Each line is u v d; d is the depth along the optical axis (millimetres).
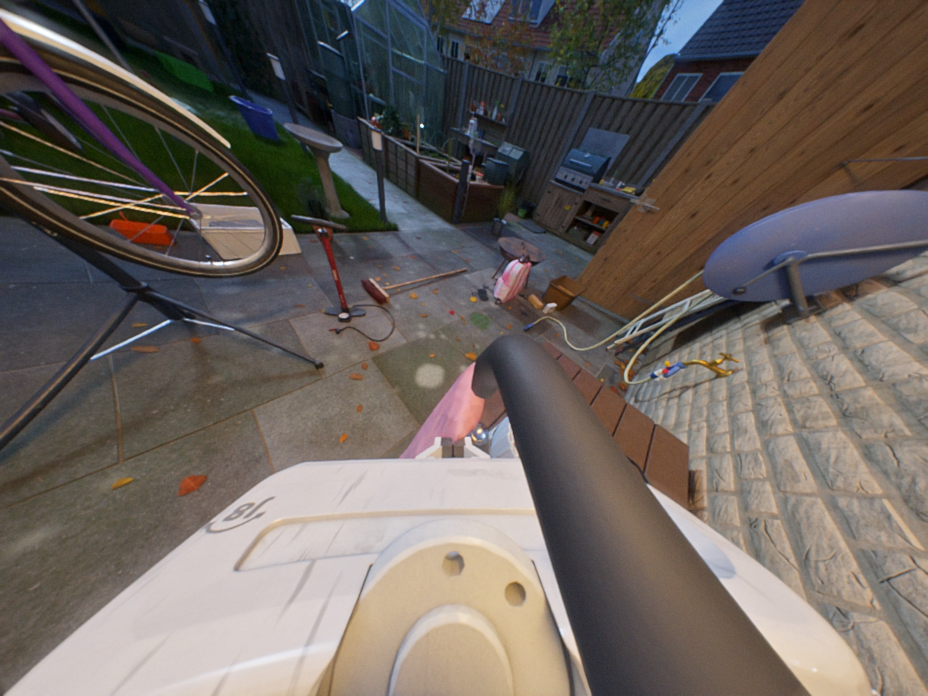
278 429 995
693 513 670
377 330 1541
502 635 59
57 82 585
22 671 648
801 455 631
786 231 1019
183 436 927
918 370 661
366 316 1611
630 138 3867
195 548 76
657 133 3676
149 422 940
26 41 587
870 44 1460
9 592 703
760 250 1066
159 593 66
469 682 56
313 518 84
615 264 2343
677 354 1605
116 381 1018
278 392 1100
